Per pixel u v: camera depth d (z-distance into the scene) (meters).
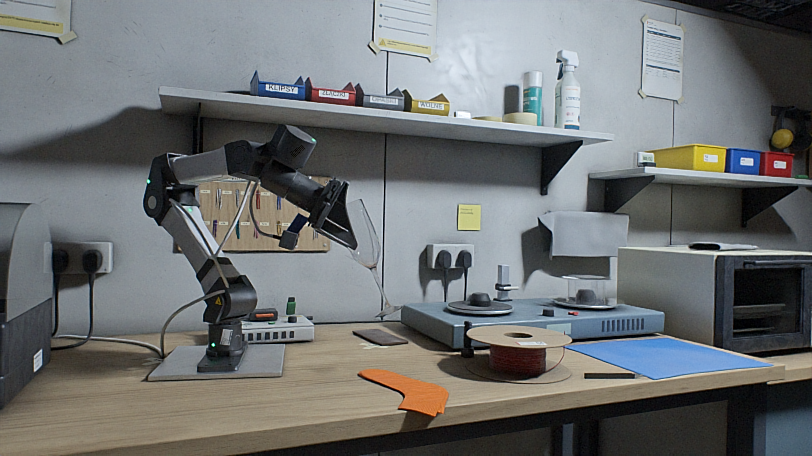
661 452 1.526
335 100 1.262
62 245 1.189
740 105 2.069
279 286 1.411
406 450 1.555
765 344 1.374
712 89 2.010
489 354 1.048
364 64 1.492
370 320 1.508
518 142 1.629
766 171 1.796
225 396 0.843
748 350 1.350
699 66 1.983
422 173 1.563
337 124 1.392
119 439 0.672
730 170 1.735
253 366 0.983
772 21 4.194
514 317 1.262
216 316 0.994
